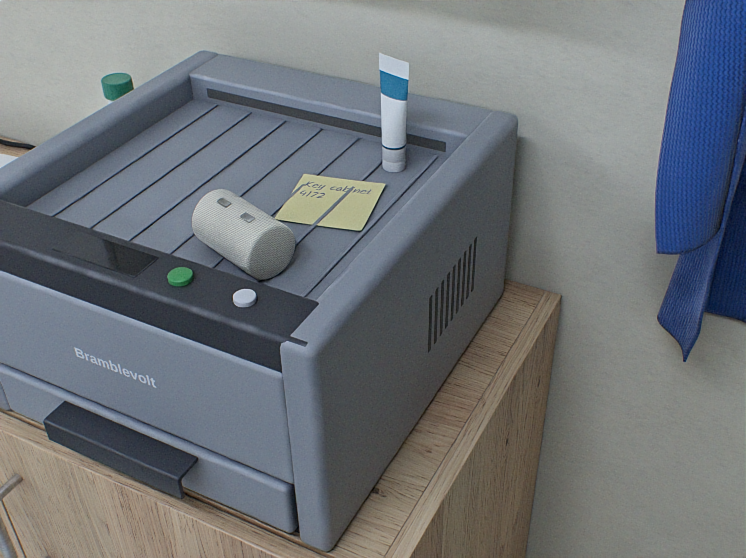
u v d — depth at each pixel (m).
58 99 1.174
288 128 0.875
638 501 1.075
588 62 0.802
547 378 1.011
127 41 1.058
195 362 0.630
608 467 1.068
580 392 1.023
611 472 1.070
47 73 1.156
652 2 0.747
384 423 0.720
